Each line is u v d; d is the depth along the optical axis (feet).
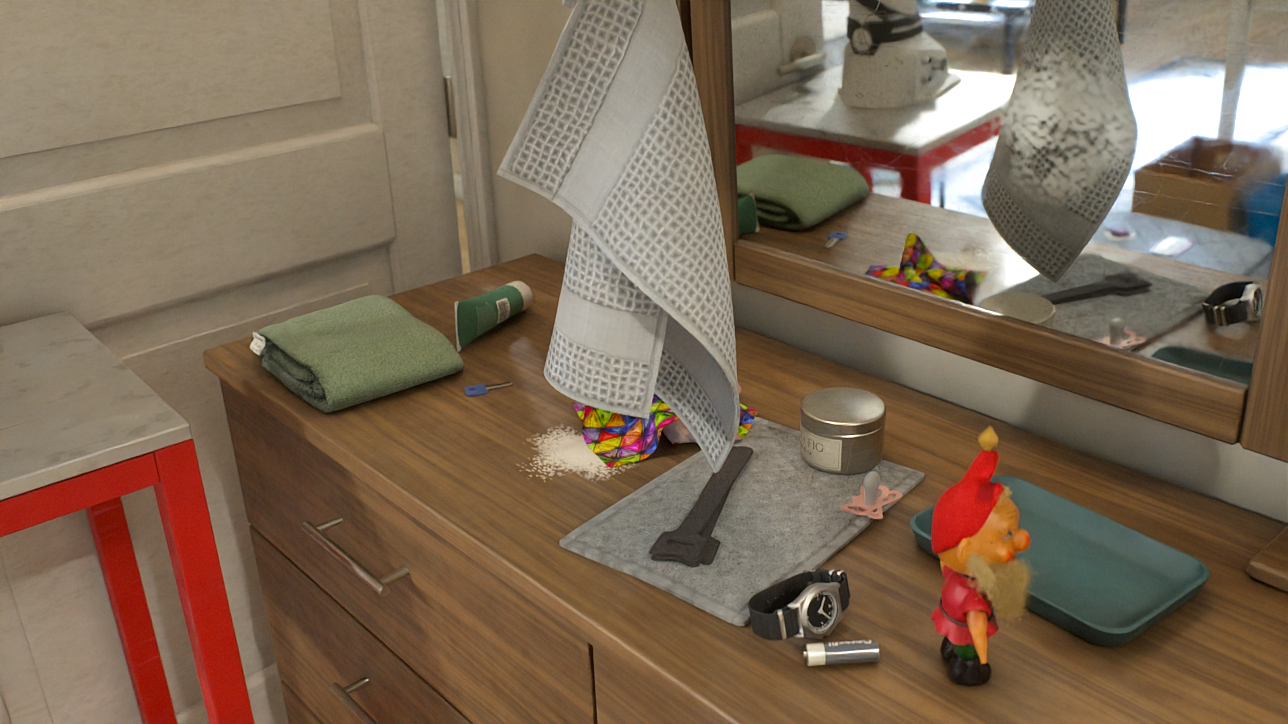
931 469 3.326
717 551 2.945
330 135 5.168
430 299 4.755
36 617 4.802
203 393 5.062
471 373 4.055
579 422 3.676
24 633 4.792
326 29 5.007
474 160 5.472
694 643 2.629
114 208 4.566
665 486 3.260
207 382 5.061
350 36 5.127
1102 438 3.418
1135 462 3.359
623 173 2.692
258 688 5.693
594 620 2.723
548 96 2.662
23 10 4.155
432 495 3.282
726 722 2.410
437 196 5.651
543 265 5.106
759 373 3.976
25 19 4.168
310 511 4.046
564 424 3.666
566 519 3.140
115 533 4.697
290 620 4.597
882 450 3.325
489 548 3.026
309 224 5.197
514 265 5.119
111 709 5.162
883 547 2.964
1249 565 2.777
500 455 3.489
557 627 2.919
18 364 3.953
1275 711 2.364
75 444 3.384
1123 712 2.376
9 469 3.254
